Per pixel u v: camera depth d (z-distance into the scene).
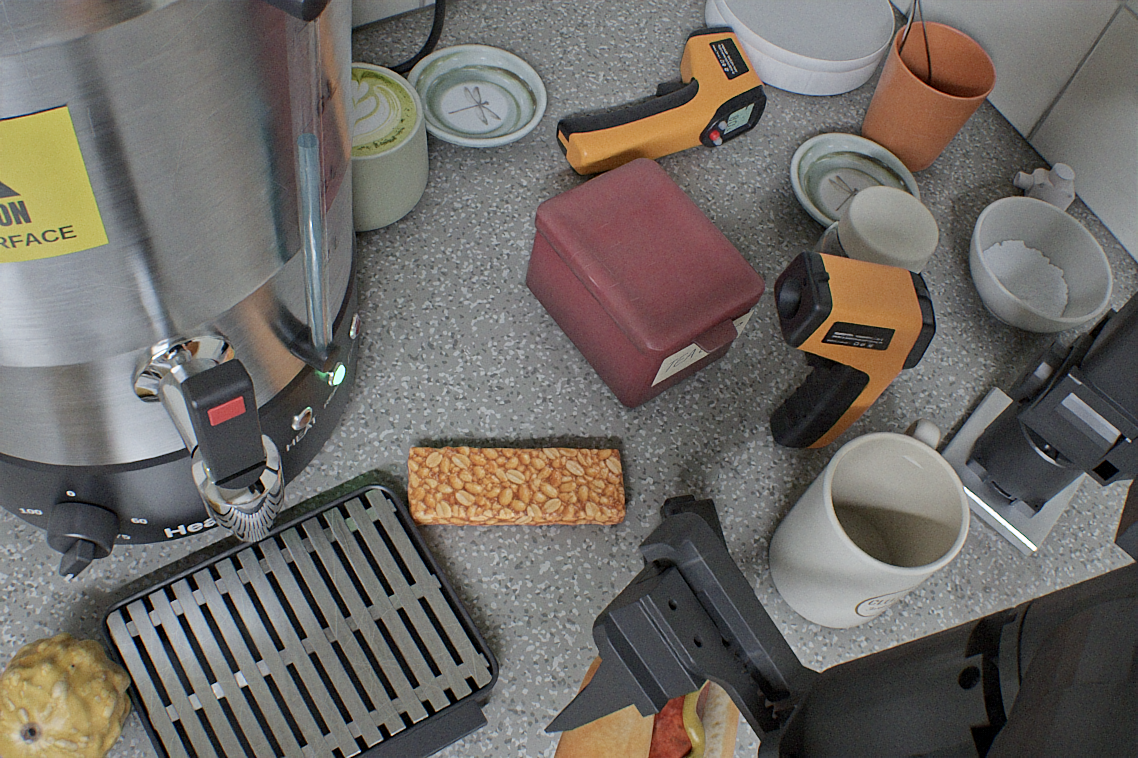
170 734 0.500
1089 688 0.191
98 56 0.278
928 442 0.571
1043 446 0.602
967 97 0.766
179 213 0.351
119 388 0.415
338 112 0.415
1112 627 0.209
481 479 0.600
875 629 0.605
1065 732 0.182
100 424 0.434
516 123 0.741
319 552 0.559
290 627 0.537
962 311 0.734
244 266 0.402
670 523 0.291
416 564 0.565
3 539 0.552
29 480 0.477
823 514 0.535
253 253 0.401
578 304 0.636
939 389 0.697
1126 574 0.230
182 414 0.405
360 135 0.641
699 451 0.646
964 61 0.760
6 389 0.402
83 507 0.489
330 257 0.475
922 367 0.704
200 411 0.331
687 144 0.752
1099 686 0.190
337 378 0.543
